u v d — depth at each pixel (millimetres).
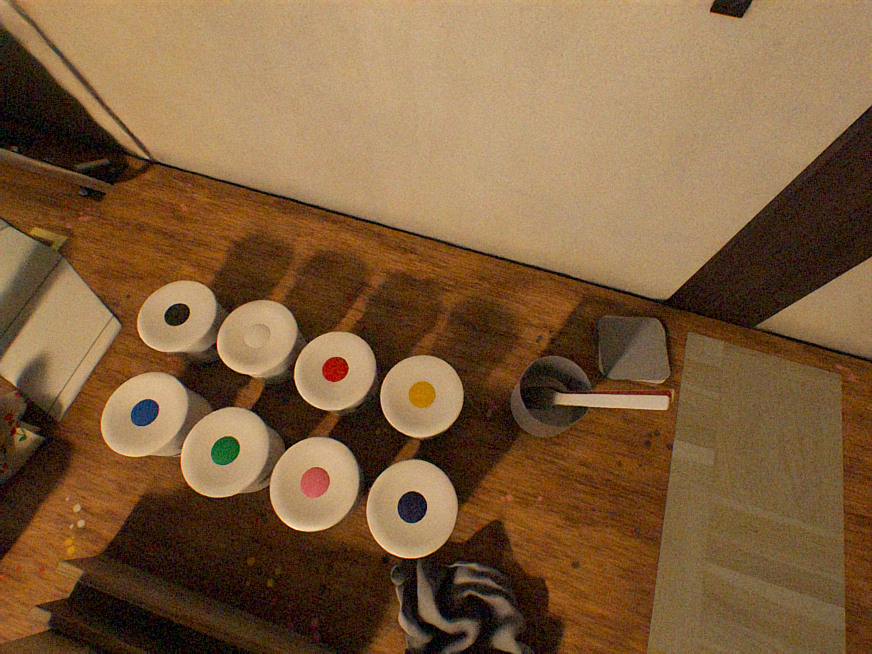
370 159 568
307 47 445
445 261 668
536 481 548
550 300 643
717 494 542
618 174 465
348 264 666
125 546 520
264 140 602
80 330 621
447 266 665
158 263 666
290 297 645
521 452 562
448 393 513
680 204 475
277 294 646
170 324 545
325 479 476
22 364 603
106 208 704
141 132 681
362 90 472
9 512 534
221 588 504
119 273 659
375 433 570
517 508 537
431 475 477
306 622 491
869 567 513
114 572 477
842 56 310
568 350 614
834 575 509
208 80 532
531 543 522
